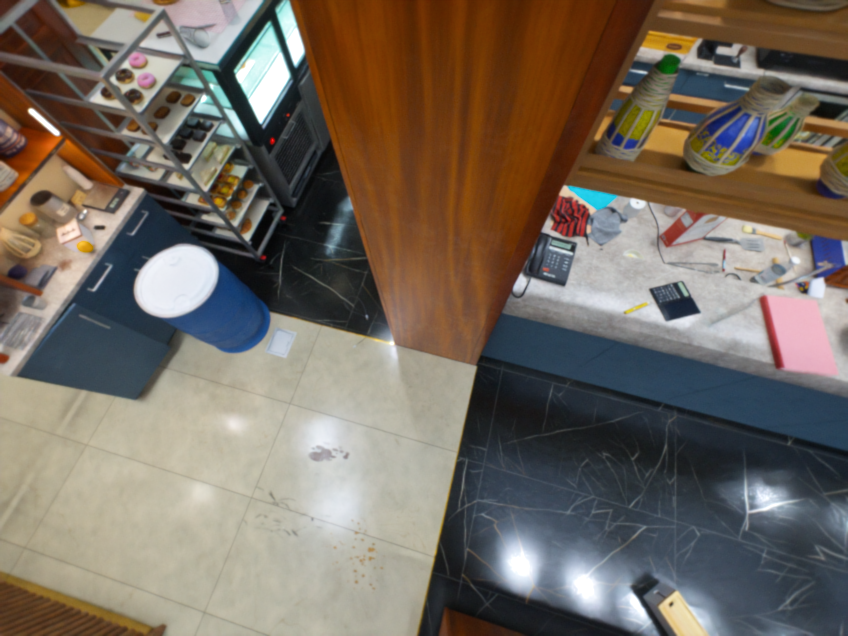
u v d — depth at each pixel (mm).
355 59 750
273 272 2948
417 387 2584
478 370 2628
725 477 2351
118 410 2537
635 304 1616
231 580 2156
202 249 2159
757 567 2166
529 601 2108
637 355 1876
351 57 748
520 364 2549
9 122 1793
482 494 2321
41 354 1834
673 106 972
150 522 2275
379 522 2265
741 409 2182
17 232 1869
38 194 1968
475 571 2165
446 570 2167
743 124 784
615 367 2112
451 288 1597
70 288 1901
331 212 3173
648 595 2094
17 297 1883
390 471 2376
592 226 1928
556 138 790
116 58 1535
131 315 2282
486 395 2559
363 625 2071
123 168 2286
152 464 2402
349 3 657
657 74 750
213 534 2247
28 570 2185
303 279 2922
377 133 912
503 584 2139
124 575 2170
